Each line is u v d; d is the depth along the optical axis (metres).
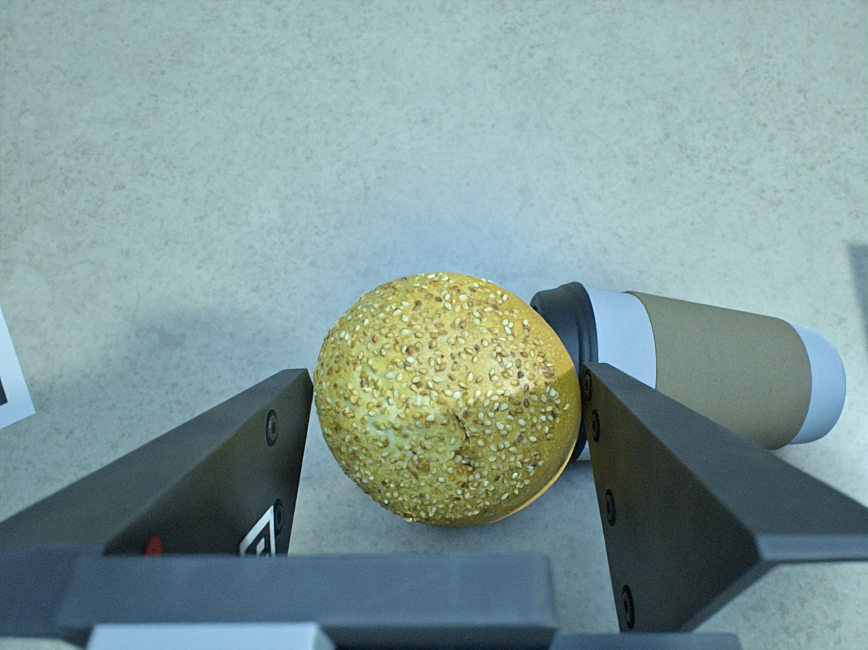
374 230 0.265
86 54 0.284
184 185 0.271
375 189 0.269
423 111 0.275
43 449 0.250
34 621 0.065
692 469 0.087
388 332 0.147
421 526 0.242
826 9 0.281
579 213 0.265
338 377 0.151
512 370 0.146
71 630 0.061
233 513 0.109
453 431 0.145
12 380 0.256
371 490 0.158
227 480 0.107
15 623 0.065
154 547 0.080
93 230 0.268
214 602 0.061
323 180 0.270
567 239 0.263
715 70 0.276
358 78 0.279
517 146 0.271
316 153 0.272
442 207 0.267
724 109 0.273
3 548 0.070
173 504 0.087
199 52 0.283
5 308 0.262
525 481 0.153
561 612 0.235
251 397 0.135
